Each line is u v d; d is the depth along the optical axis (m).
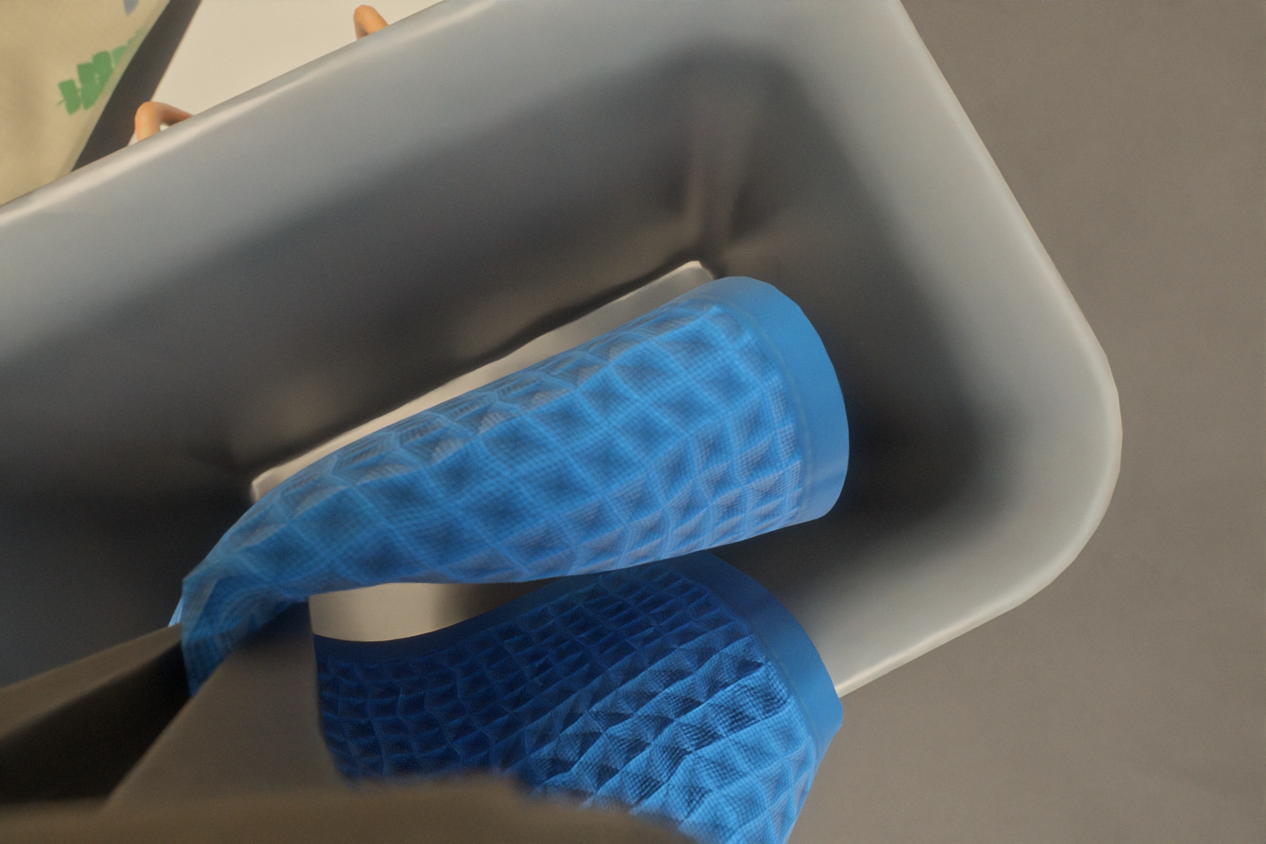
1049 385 0.158
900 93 0.165
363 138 0.175
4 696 0.074
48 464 0.217
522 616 0.195
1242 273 0.295
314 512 0.090
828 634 0.154
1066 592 0.285
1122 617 0.283
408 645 0.192
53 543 0.210
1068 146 0.303
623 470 0.101
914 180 0.167
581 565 0.107
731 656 0.154
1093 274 0.297
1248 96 0.302
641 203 0.239
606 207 0.230
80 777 0.073
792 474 0.116
